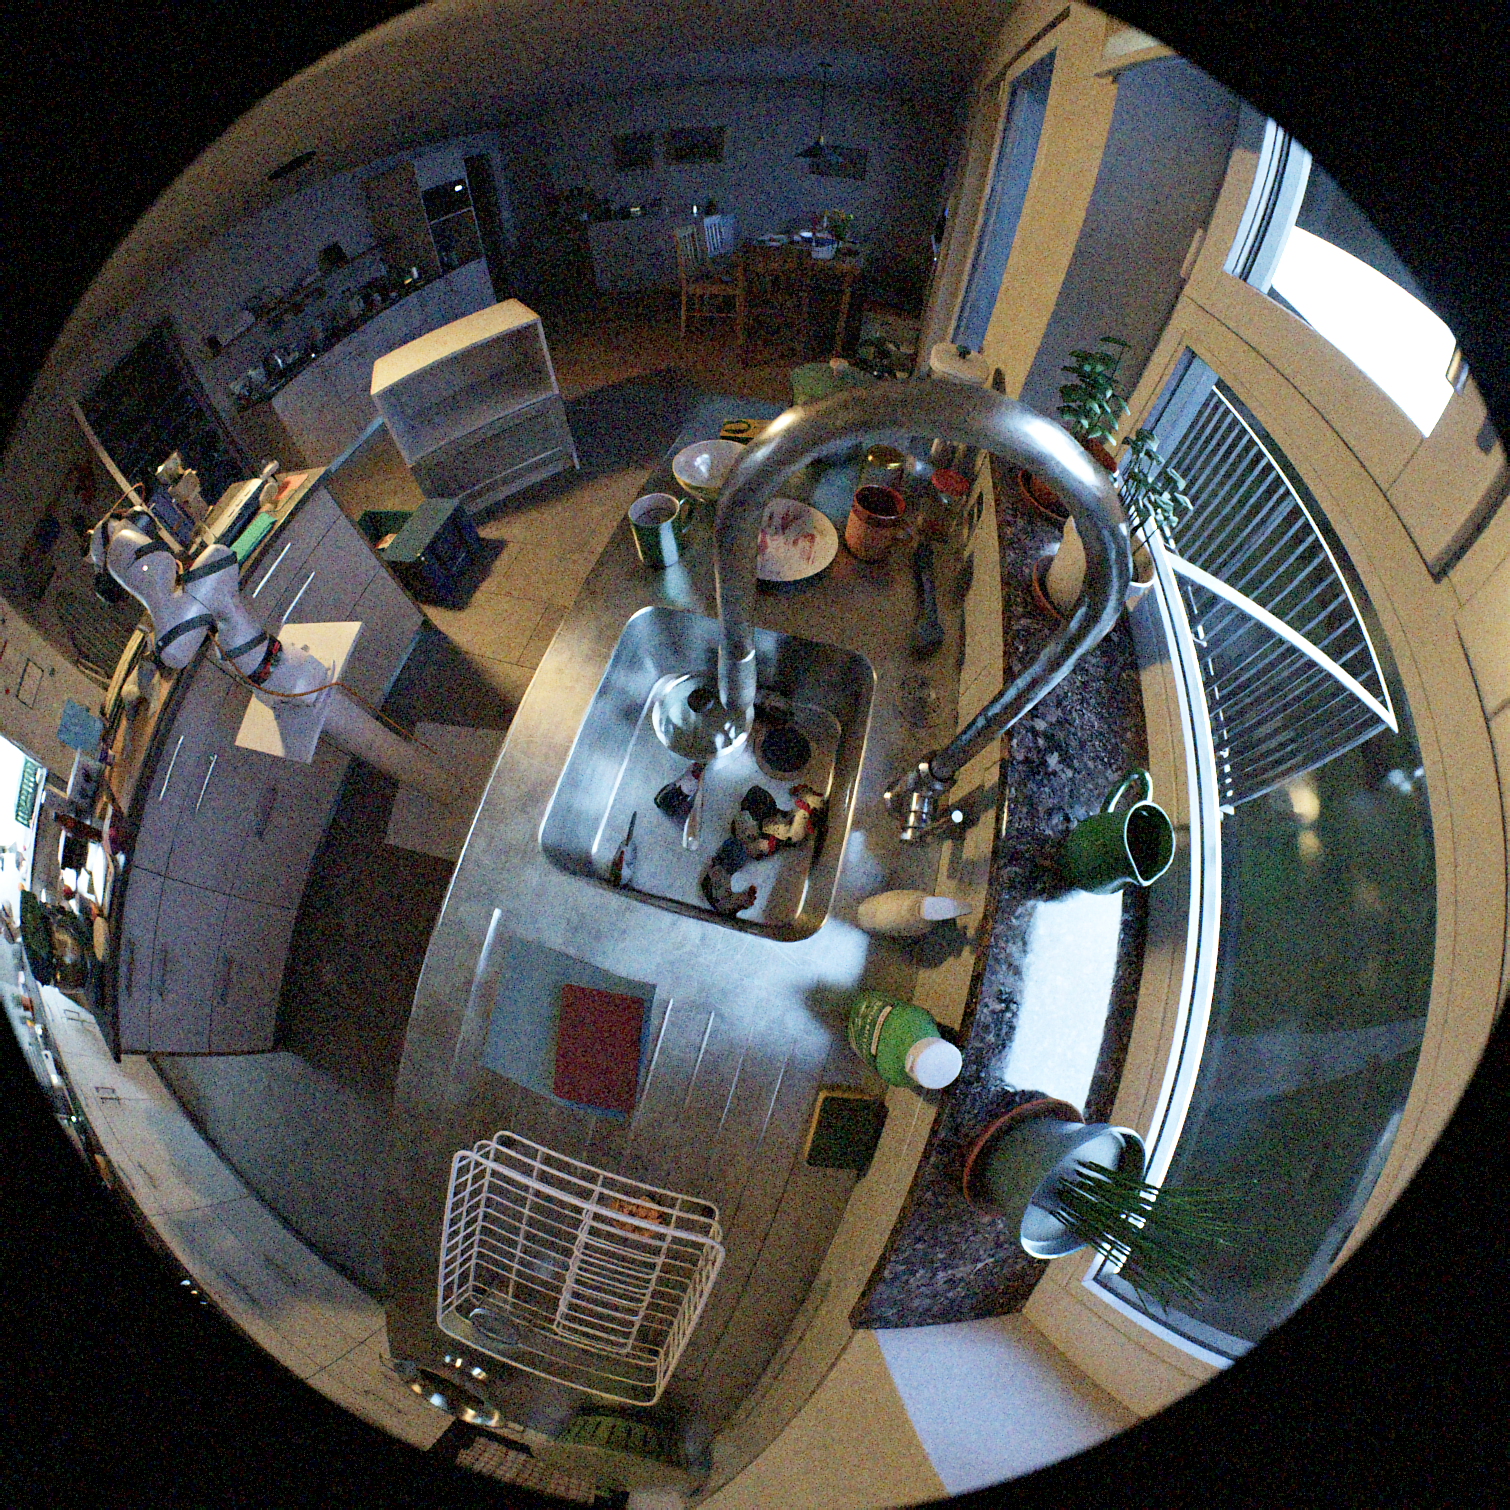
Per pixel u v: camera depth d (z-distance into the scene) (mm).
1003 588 528
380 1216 779
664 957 525
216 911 804
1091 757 427
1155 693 436
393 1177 349
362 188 1158
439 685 1682
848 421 176
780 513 799
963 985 397
